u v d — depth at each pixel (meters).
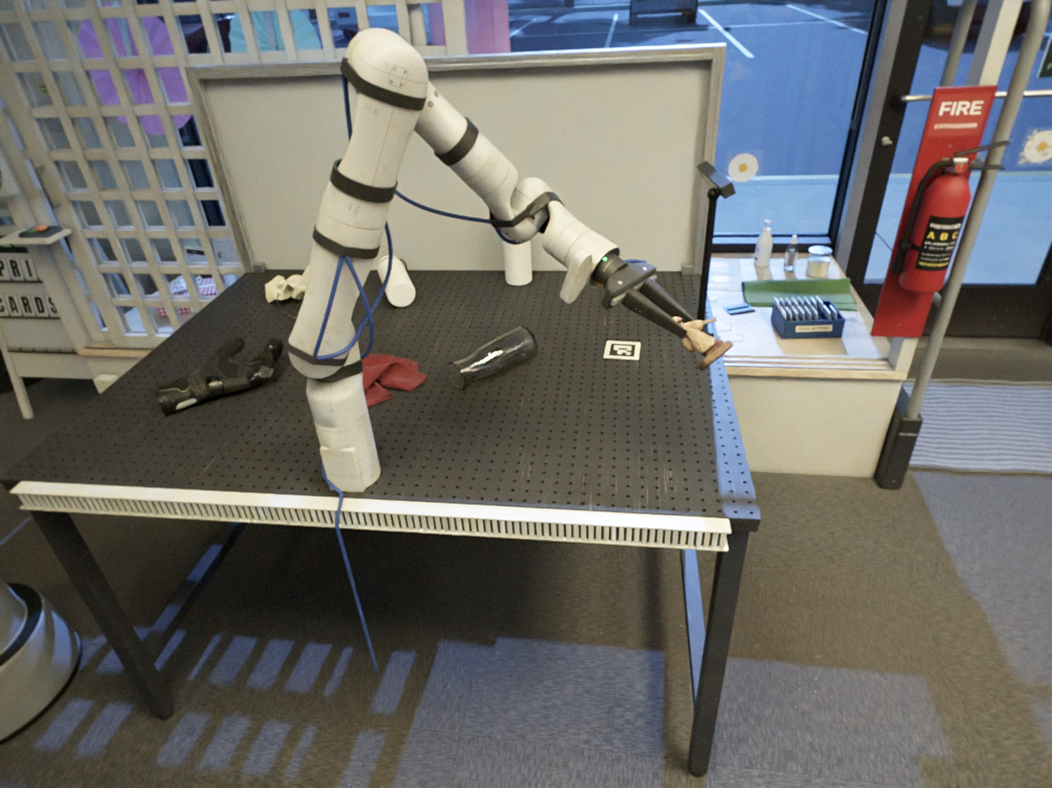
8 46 1.989
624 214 1.860
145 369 1.603
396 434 1.327
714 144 1.702
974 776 1.504
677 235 1.872
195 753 1.641
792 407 2.236
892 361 2.111
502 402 1.403
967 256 1.836
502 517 1.117
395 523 1.156
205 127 1.858
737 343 2.293
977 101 1.657
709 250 1.498
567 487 1.167
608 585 2.005
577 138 1.768
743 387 2.222
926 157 1.741
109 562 2.196
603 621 1.898
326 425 1.113
